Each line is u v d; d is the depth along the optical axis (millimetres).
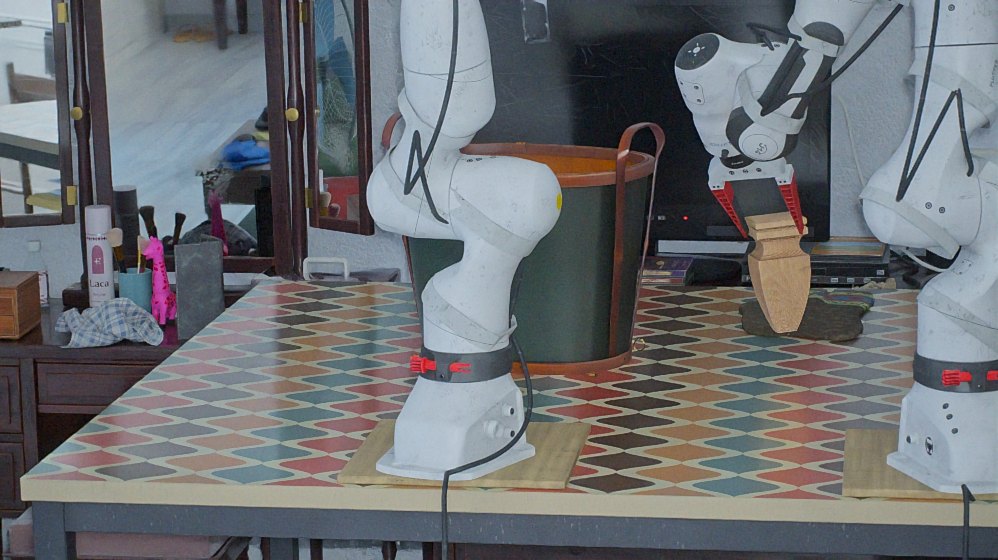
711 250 4973
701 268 4708
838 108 4877
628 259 3739
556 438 3323
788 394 3585
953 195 3061
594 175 3635
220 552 4572
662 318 4104
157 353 4711
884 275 4612
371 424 3456
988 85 3063
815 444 3314
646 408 3519
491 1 4695
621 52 4674
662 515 3096
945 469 3074
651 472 3193
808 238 4686
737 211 3735
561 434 3343
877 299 4225
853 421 3429
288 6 4933
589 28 4675
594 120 4707
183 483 3182
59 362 4791
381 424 3410
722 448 3302
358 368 3788
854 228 4918
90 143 5138
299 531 3181
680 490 3110
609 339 3738
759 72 3462
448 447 3148
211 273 4779
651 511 3097
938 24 3065
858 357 3806
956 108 3060
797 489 3106
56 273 5205
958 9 3054
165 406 3575
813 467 3204
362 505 3151
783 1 4608
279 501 3166
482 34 3093
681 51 3512
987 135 4841
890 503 3050
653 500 3094
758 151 3436
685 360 3805
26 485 3213
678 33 4650
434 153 3140
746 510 3079
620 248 3692
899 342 3902
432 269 3775
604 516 3117
